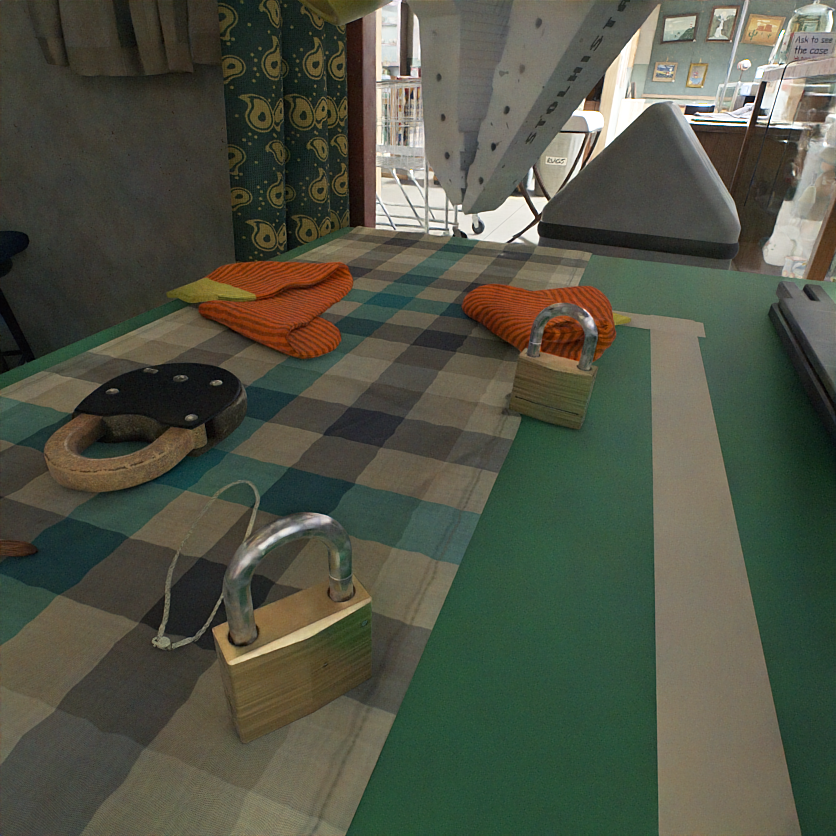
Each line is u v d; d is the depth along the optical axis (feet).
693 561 0.750
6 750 0.511
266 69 3.144
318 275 1.624
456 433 1.001
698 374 1.250
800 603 0.694
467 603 0.677
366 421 1.026
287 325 1.237
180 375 1.017
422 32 0.536
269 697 0.506
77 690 0.562
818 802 0.499
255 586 0.685
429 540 0.764
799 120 9.775
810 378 1.173
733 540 0.788
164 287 5.096
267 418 1.023
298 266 1.663
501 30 0.535
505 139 0.515
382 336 1.371
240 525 0.775
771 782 0.511
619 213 3.731
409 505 0.825
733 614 0.675
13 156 4.985
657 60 27.920
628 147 3.551
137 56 3.966
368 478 0.878
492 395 1.128
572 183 3.783
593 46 0.456
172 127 4.380
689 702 0.576
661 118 3.422
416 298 1.620
